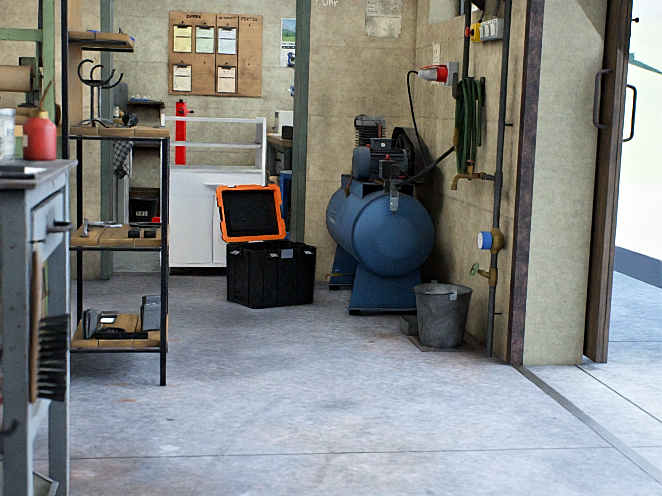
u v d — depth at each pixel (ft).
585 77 12.635
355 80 18.449
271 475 8.860
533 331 13.006
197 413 10.565
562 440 10.078
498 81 13.652
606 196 12.581
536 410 11.069
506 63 12.884
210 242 18.844
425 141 17.677
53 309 7.782
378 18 18.348
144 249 11.300
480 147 14.432
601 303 12.757
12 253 5.709
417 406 11.069
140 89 28.097
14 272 5.725
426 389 11.757
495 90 13.777
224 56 28.267
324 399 11.219
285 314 15.744
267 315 15.625
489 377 12.384
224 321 15.093
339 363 12.824
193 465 9.045
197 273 19.294
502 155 13.053
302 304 16.588
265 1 28.274
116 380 11.719
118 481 8.612
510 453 9.640
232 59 28.312
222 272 19.502
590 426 10.549
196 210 18.713
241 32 28.245
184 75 28.148
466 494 8.569
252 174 18.807
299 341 13.958
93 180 17.995
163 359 11.504
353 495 8.464
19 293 5.746
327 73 18.354
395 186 14.903
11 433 4.131
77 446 9.449
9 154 7.488
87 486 8.480
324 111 18.443
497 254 13.250
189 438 9.770
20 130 10.915
